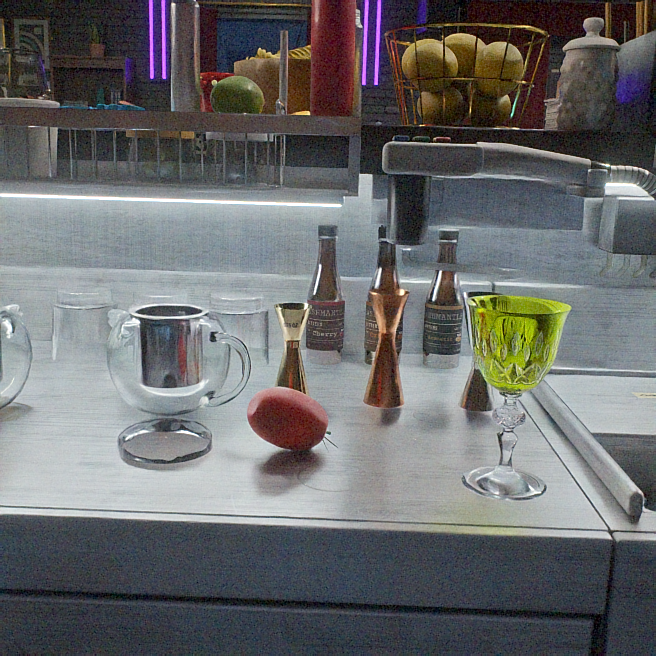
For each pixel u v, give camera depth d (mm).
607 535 563
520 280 1073
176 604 580
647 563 560
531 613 579
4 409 793
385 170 841
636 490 589
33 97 1156
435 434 760
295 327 827
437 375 971
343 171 926
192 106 967
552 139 918
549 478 661
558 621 574
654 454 781
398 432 762
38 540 570
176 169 876
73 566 573
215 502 596
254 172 872
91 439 719
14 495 597
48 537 569
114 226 1074
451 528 566
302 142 927
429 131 920
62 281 1069
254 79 1114
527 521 580
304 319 828
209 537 566
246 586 573
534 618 575
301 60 1089
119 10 7741
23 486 614
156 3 7707
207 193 852
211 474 648
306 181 930
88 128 835
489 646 579
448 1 7307
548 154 847
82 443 708
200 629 583
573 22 7406
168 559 570
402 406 844
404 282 1056
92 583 576
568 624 574
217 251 1077
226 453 695
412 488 632
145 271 1066
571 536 560
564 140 918
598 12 7379
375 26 7693
